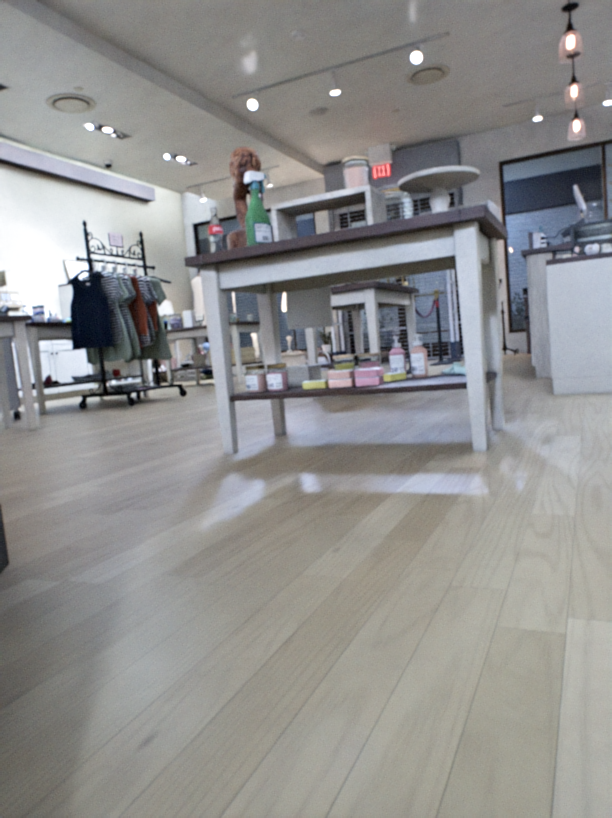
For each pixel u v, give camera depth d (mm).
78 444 3033
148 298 5582
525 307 8352
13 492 1959
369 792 515
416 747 566
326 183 9615
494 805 488
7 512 1683
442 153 8840
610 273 3069
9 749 619
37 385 5317
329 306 2610
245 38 5559
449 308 8529
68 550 1279
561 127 8343
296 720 623
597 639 727
